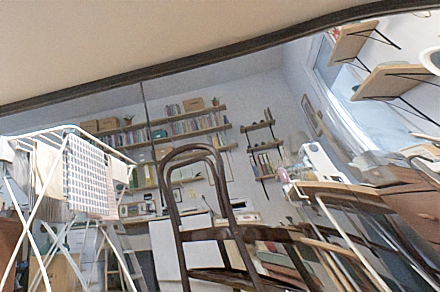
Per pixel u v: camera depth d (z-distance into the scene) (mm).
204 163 4847
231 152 4767
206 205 4470
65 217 1812
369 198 2427
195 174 4799
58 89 1061
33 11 736
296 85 4468
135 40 857
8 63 911
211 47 908
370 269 2223
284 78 5050
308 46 3507
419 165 1856
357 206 2924
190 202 4589
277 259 2776
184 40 871
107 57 919
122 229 3418
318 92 3585
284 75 5054
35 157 1585
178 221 1546
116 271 4015
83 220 4786
